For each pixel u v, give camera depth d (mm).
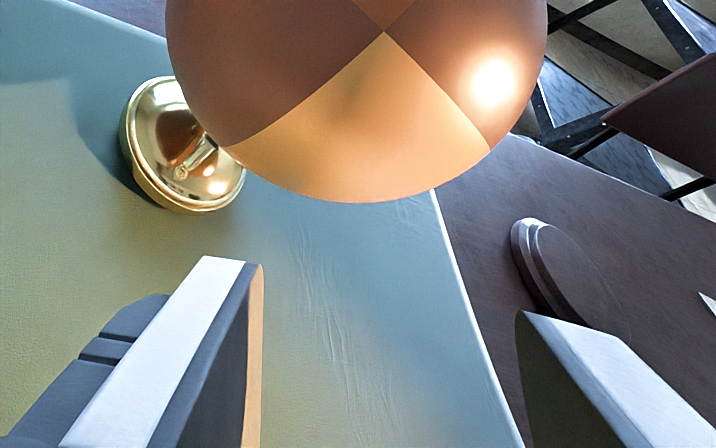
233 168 402
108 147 390
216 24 258
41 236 333
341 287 440
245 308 58
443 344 469
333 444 369
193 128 394
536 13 256
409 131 239
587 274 607
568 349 53
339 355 406
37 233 332
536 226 611
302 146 251
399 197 281
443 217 565
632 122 1377
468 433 437
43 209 342
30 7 419
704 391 642
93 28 442
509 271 576
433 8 229
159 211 385
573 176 778
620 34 3675
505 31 241
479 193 626
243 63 250
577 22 3567
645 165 2490
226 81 259
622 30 3644
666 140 1417
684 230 859
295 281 418
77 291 328
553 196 716
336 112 238
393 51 229
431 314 480
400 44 228
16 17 408
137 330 58
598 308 581
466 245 561
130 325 59
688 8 2339
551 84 2464
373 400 403
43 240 332
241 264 66
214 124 282
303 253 437
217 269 64
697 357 674
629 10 3498
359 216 496
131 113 396
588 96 2624
